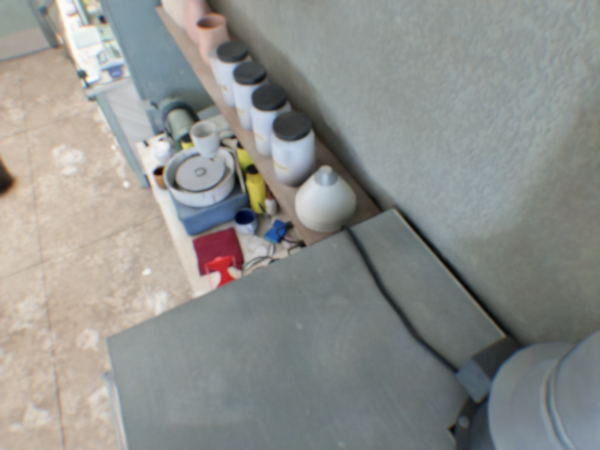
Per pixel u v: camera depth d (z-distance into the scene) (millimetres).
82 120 3764
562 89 448
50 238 2914
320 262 798
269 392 652
